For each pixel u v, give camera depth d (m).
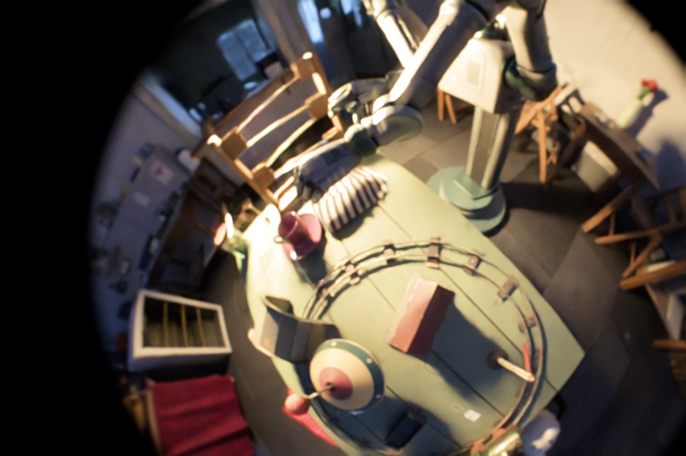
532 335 0.360
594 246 1.001
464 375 0.350
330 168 0.251
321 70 0.280
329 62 1.793
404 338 0.315
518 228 1.109
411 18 0.238
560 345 0.337
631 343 0.662
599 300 0.862
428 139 1.448
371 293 0.432
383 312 0.416
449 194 1.064
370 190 0.509
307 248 0.481
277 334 0.273
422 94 0.207
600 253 0.975
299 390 0.349
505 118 0.564
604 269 0.928
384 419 0.320
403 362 0.373
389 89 0.317
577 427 0.538
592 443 0.425
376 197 0.512
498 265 0.428
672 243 0.509
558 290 0.945
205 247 1.114
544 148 0.974
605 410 0.519
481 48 0.258
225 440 0.388
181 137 0.508
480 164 0.920
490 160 0.832
